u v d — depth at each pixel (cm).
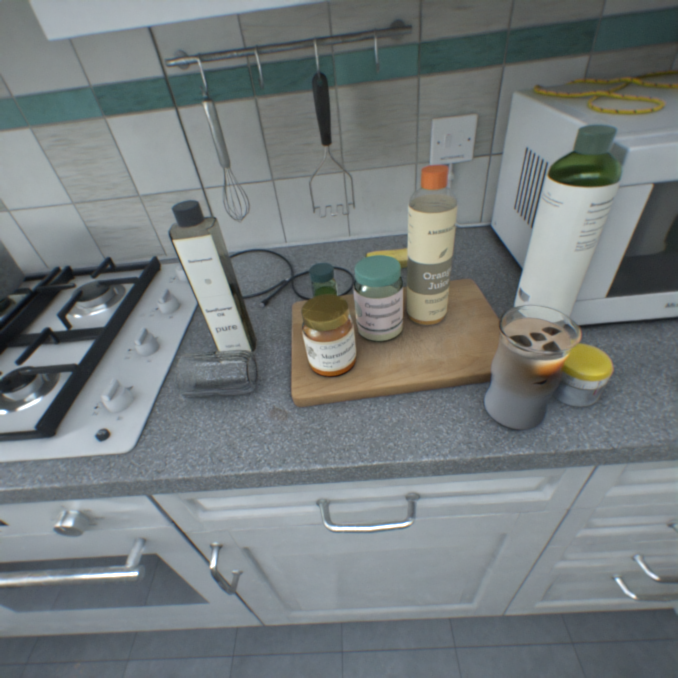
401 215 87.5
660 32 66.4
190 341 68.1
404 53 67.9
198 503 56.8
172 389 59.6
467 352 55.6
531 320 44.1
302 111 73.7
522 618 106.3
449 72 70.0
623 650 99.1
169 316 73.6
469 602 90.2
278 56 68.0
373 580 77.6
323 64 68.8
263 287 78.9
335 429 50.7
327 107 67.6
